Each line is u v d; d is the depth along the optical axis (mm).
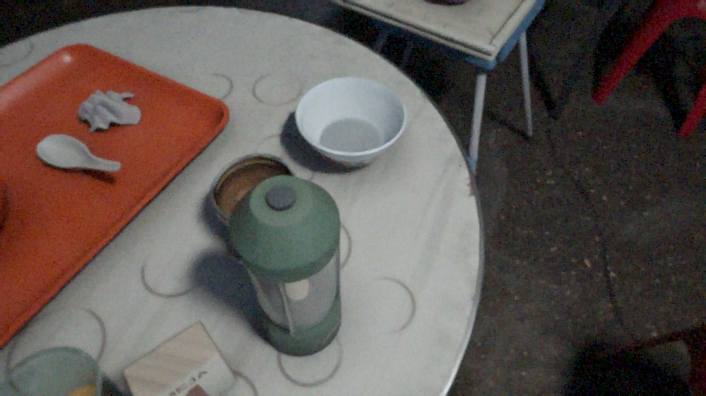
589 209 1455
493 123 1676
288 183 309
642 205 1467
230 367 431
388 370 431
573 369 1160
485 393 1123
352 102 603
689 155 1597
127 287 477
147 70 645
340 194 552
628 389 1134
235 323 456
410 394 419
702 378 745
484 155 1584
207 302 469
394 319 461
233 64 694
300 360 436
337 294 409
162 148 587
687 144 1628
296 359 436
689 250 1371
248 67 691
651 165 1567
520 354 1181
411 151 595
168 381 348
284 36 738
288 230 290
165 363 356
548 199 1476
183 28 747
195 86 664
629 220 1432
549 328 1223
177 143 592
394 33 1124
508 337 1207
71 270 460
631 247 1374
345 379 426
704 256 1360
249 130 613
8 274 480
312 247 299
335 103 600
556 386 1136
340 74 684
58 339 444
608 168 1557
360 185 561
